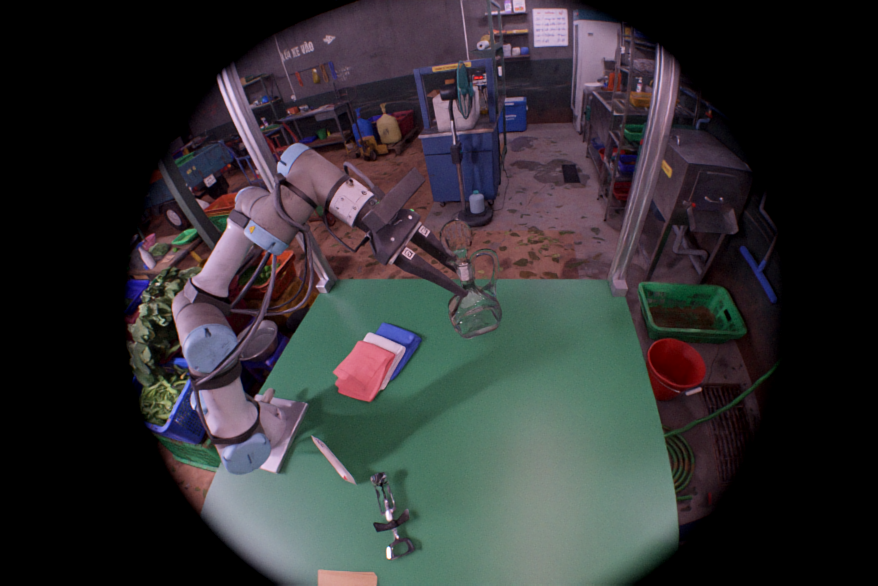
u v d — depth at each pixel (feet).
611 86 12.073
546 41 13.742
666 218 5.530
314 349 2.847
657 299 6.440
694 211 5.113
